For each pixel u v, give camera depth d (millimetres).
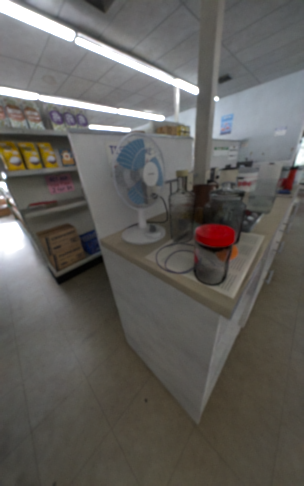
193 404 691
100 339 1179
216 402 821
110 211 717
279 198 1053
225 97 5180
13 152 1243
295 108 4224
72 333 1243
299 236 2293
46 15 1909
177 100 4204
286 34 2657
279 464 643
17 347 1181
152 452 697
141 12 2019
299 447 675
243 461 656
